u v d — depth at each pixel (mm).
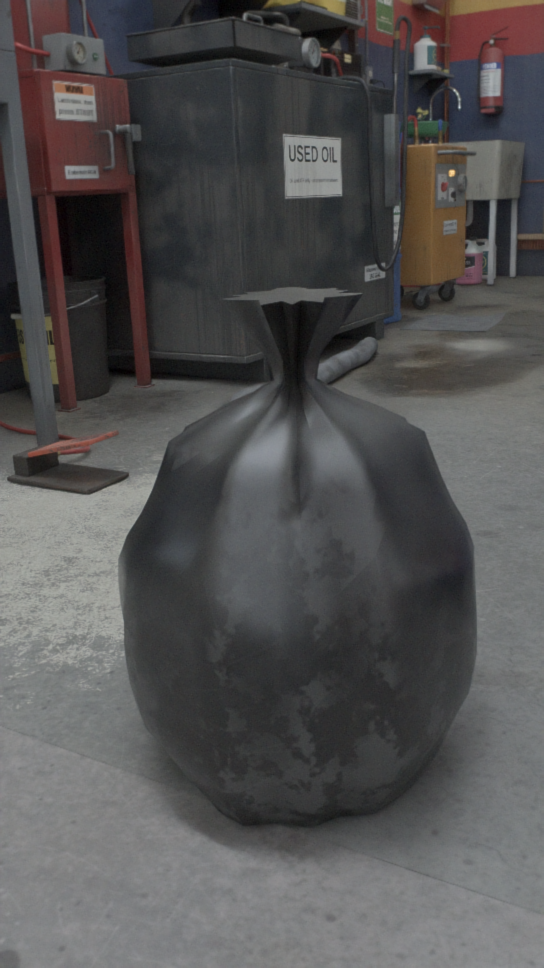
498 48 5778
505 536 1585
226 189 2719
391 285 3777
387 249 3697
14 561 1570
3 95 1993
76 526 1727
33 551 1611
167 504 875
